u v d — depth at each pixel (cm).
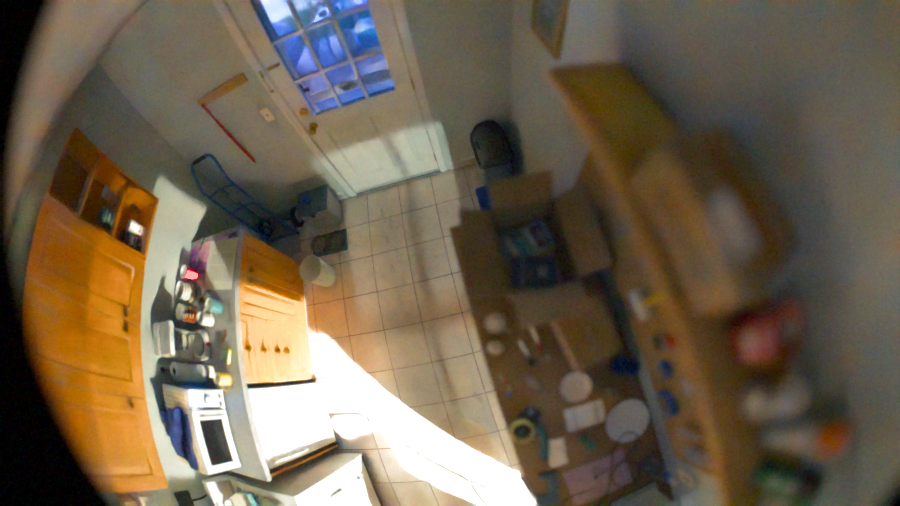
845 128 18.9
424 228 228.4
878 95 11.6
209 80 96.9
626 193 49.2
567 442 88.9
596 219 103.1
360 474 118.4
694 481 55.4
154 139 91.2
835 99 19.3
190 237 121.5
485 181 225.5
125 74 50.3
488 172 213.4
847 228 20.7
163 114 89.4
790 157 30.7
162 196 98.3
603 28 72.5
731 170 35.1
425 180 250.2
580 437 89.0
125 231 57.9
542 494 76.0
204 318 92.1
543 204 122.0
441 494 127.2
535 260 119.2
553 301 96.6
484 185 233.1
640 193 46.2
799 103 26.2
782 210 31.8
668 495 67.9
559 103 122.2
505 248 127.9
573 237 108.4
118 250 45.4
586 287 122.3
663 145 37.1
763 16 26.3
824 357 22.5
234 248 122.0
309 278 189.8
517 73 168.2
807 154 27.1
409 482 130.6
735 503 18.0
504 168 215.1
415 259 215.9
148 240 68.0
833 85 18.9
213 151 135.8
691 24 42.6
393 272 210.4
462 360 180.2
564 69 66.0
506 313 117.3
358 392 163.9
